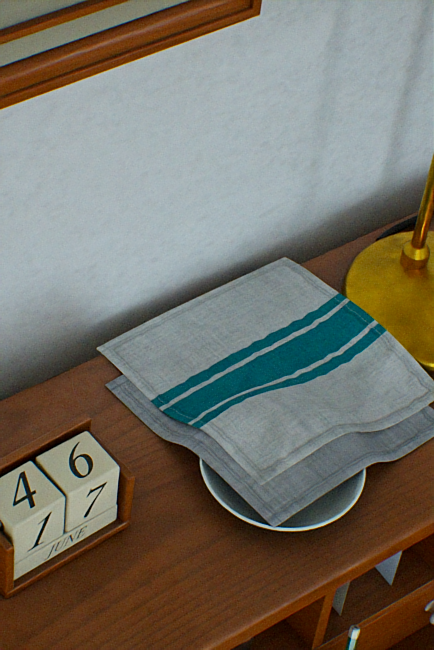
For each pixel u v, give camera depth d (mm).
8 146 991
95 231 1096
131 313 1182
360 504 1073
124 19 959
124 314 1178
